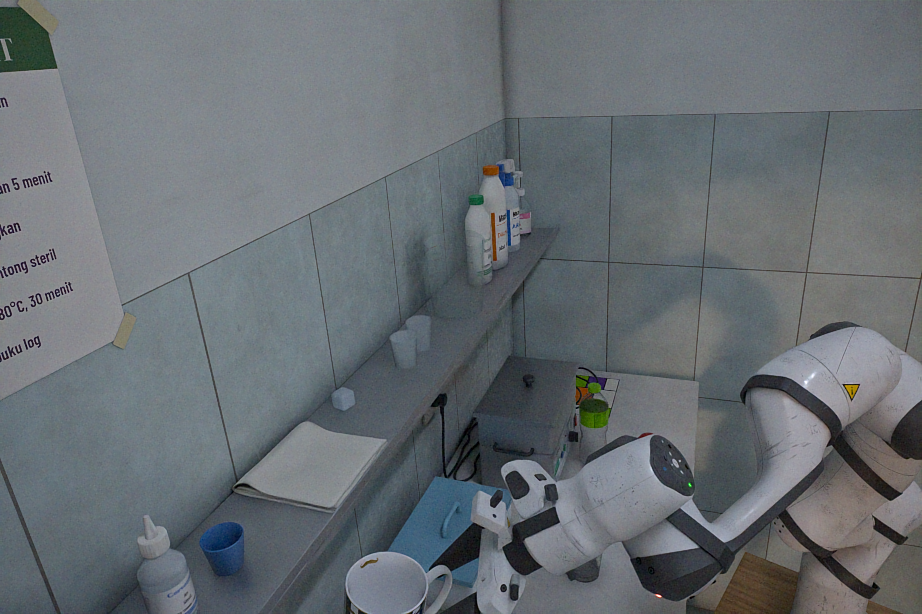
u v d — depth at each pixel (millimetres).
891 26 1448
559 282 1941
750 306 1780
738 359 1846
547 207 1867
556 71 1721
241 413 840
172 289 715
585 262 1891
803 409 771
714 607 2192
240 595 674
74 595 627
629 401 1782
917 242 1588
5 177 534
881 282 1648
